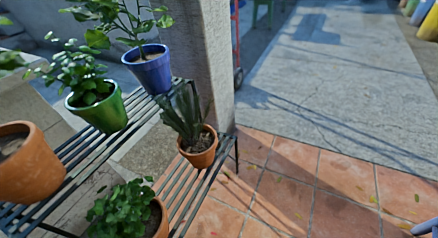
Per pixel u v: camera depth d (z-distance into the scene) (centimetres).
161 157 121.5
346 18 277.6
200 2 61.1
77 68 43.3
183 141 70.1
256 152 117.0
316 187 97.4
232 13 360.5
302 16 304.9
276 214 89.5
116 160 123.5
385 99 140.8
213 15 69.7
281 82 171.2
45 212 38.6
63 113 169.4
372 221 83.4
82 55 44.1
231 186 102.1
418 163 101.2
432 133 114.4
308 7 339.2
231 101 113.1
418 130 117.1
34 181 36.8
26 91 59.4
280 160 111.1
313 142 118.3
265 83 172.5
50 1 217.0
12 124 39.2
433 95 138.8
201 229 88.0
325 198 92.7
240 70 159.7
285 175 103.9
